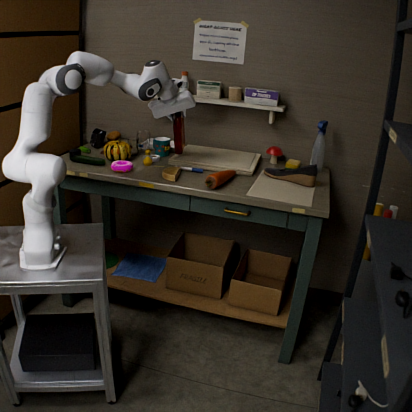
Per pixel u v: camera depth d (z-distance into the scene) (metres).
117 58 2.175
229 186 1.700
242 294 1.953
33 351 1.520
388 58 1.748
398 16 1.121
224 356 1.926
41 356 1.507
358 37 1.757
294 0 1.782
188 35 2.009
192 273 2.027
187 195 1.714
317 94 1.931
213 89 1.998
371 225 1.319
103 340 1.440
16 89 1.704
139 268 2.273
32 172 1.278
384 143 1.299
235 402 1.651
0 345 1.362
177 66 2.094
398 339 0.778
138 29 2.073
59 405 1.550
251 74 1.994
